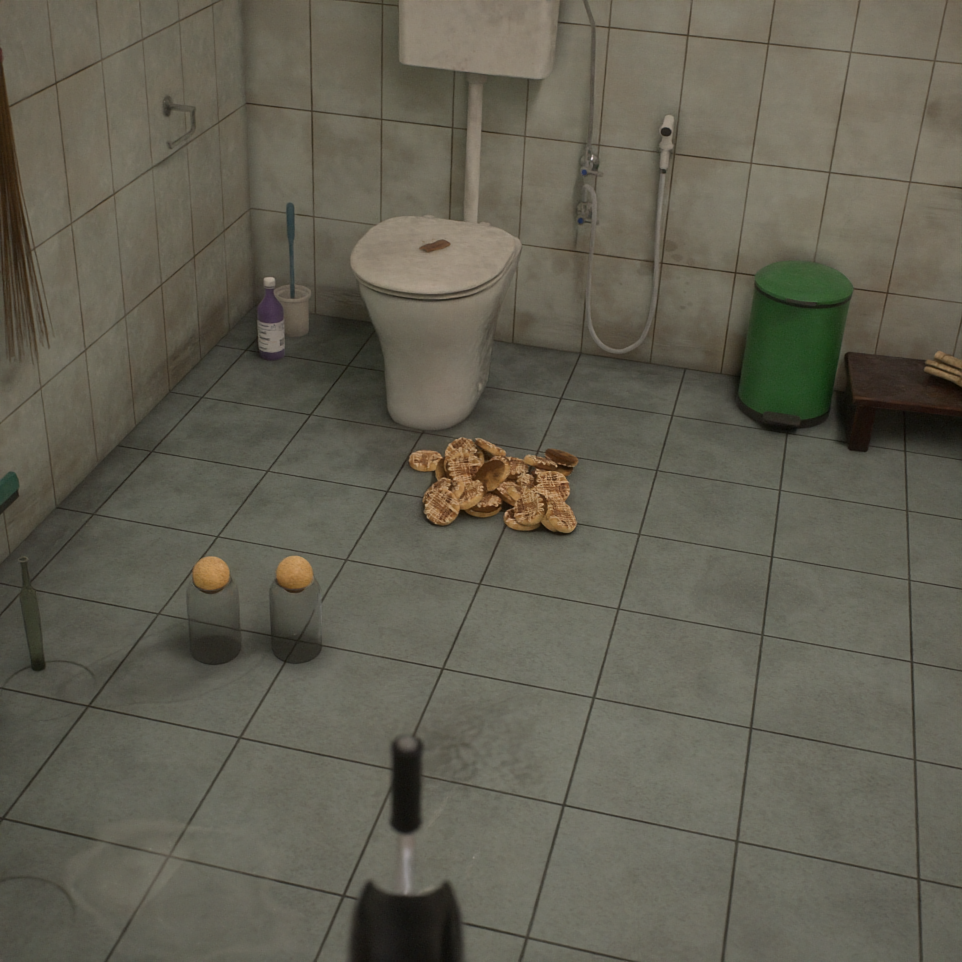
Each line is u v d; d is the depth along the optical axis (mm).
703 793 2463
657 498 3319
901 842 2382
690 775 2501
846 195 3589
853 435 3537
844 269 3683
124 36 3129
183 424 3524
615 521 3223
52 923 2152
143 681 2657
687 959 2148
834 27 3400
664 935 2186
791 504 3323
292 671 2702
